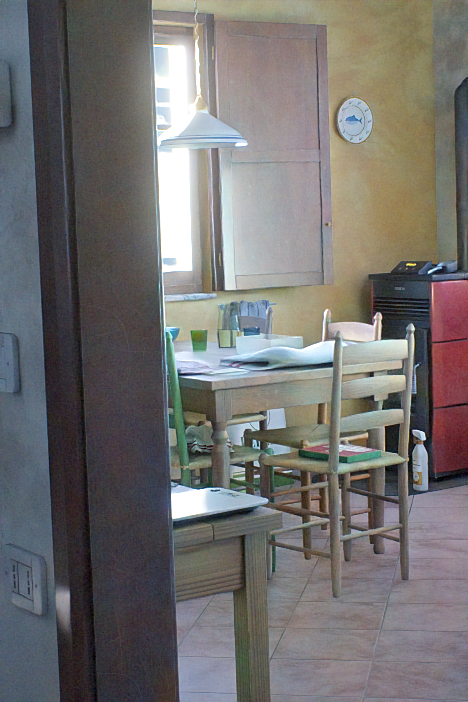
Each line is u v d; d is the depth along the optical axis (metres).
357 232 7.025
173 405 4.791
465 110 6.983
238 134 5.353
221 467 4.786
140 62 1.716
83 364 1.693
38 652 1.864
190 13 6.331
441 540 5.440
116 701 1.748
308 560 5.192
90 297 1.694
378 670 3.898
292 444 5.214
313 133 6.635
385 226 7.132
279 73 6.529
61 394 1.711
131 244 1.723
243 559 2.334
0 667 1.976
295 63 6.564
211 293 6.488
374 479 5.219
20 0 1.752
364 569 5.030
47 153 1.689
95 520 1.715
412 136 7.206
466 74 7.067
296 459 4.834
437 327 6.551
